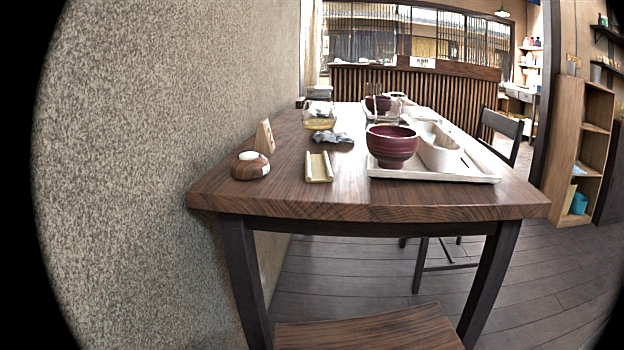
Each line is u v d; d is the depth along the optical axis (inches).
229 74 27.64
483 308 22.34
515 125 38.70
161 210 16.62
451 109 121.15
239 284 22.62
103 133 10.73
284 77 52.65
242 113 32.34
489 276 21.13
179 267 18.48
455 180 20.31
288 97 57.15
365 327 21.37
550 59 61.21
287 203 18.08
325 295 46.94
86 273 8.74
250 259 22.32
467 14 163.34
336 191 19.40
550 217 64.89
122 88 12.01
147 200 15.01
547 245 54.82
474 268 51.59
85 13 7.79
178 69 17.96
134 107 13.35
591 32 55.58
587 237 53.95
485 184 20.52
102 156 10.73
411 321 21.69
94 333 8.22
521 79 171.67
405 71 117.75
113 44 10.57
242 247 21.34
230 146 29.23
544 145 68.59
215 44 23.59
